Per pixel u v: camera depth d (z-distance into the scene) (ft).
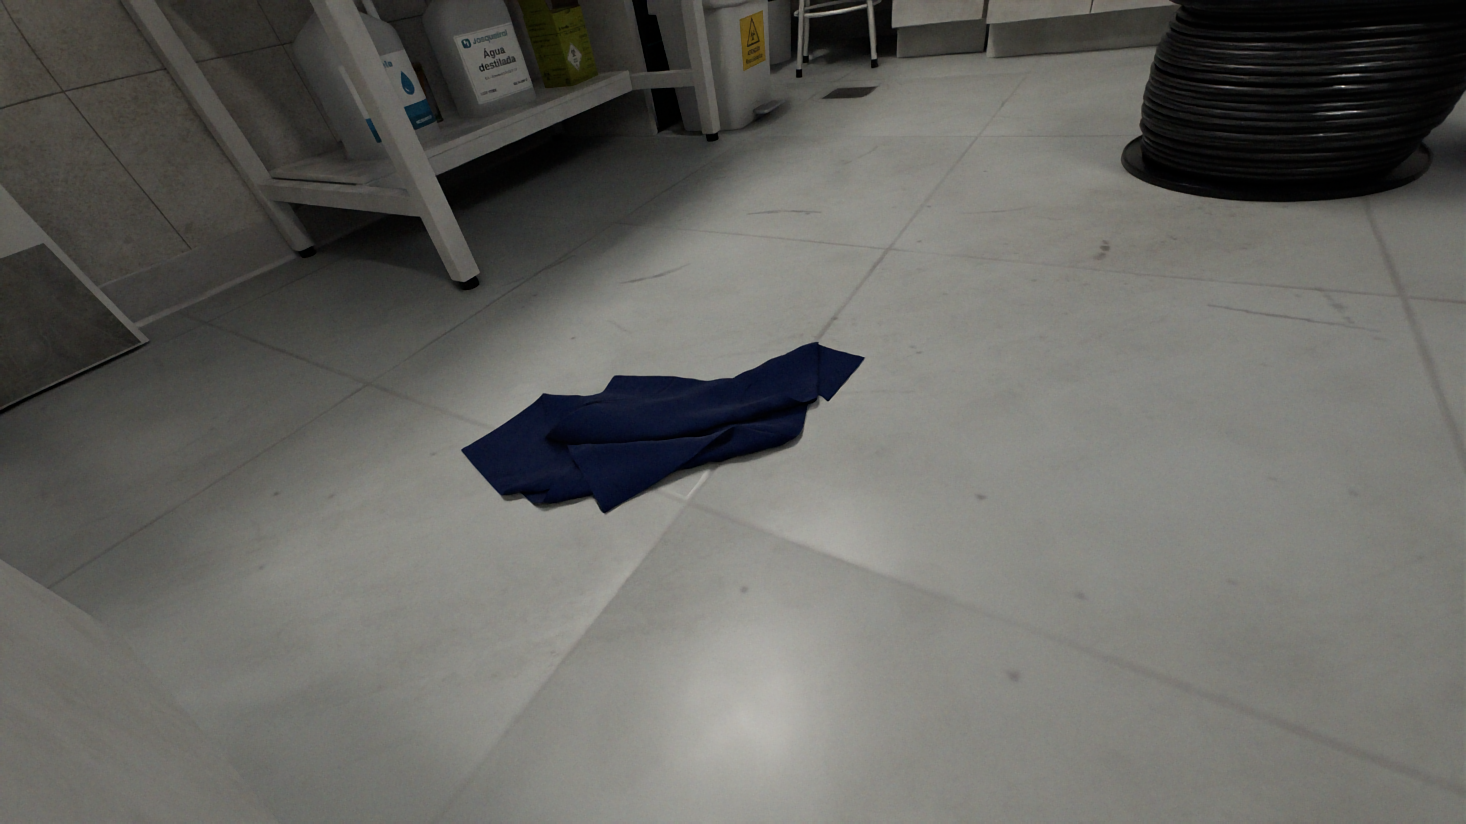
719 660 1.501
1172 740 1.217
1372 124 2.622
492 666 1.585
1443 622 1.316
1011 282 2.678
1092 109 4.370
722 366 2.512
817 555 1.701
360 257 4.350
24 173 3.400
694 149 5.186
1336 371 1.946
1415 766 1.130
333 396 2.831
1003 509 1.723
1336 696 1.237
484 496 2.113
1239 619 1.383
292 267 4.411
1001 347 2.318
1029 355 2.253
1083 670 1.346
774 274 3.093
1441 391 1.821
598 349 2.780
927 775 1.233
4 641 0.855
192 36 3.852
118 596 2.012
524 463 2.209
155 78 3.755
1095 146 3.796
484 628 1.682
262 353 3.328
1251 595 1.422
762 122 5.548
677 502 1.946
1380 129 2.624
